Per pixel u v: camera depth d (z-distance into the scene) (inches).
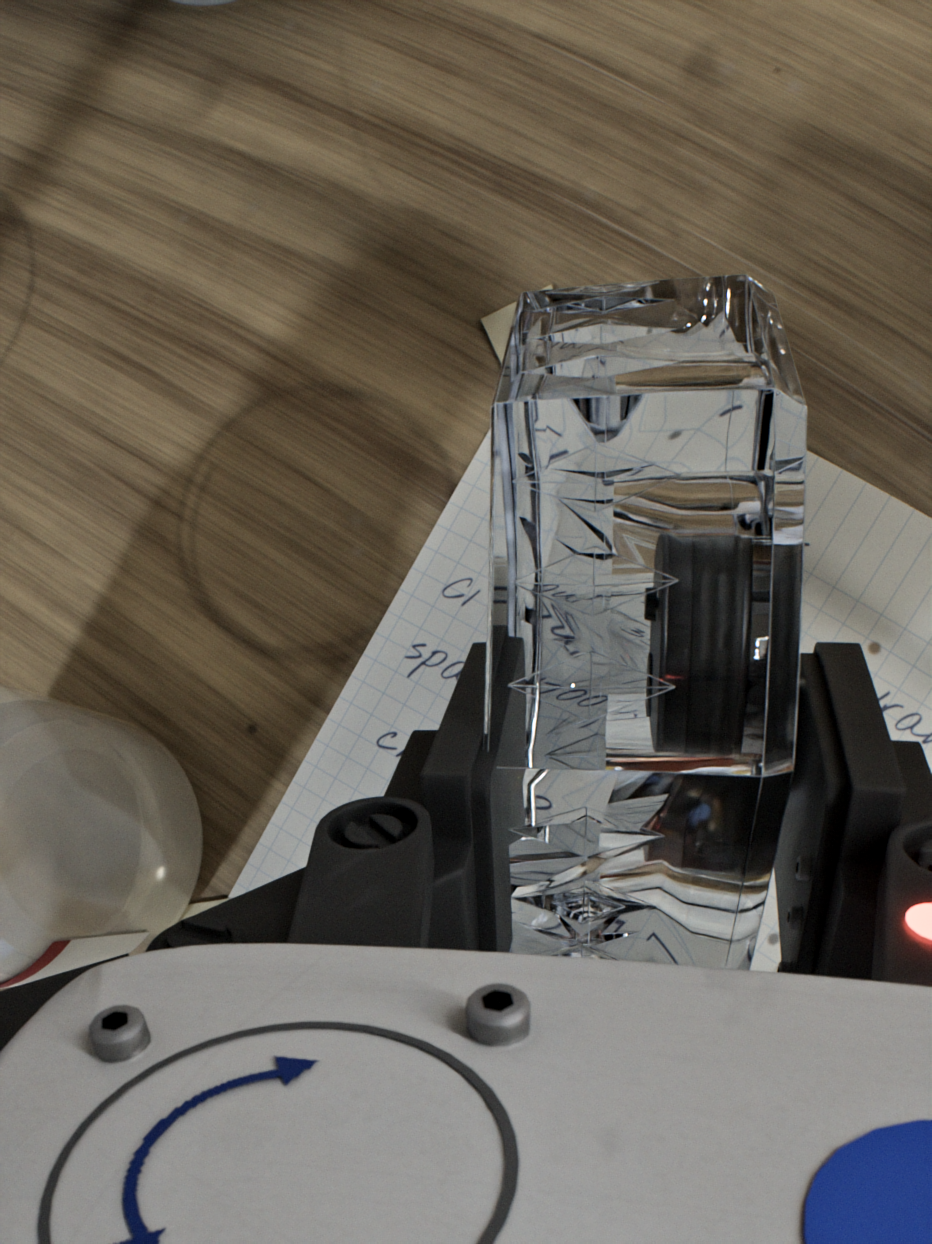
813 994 2.54
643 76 6.12
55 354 8.34
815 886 3.84
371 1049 2.68
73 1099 2.83
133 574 8.55
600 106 6.29
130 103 7.55
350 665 8.04
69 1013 3.18
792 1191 2.03
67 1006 3.22
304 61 6.96
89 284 8.08
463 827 4.21
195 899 8.98
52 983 4.32
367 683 7.99
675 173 6.23
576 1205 2.12
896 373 6.05
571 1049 2.52
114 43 7.46
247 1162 2.44
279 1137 2.48
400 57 6.69
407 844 3.94
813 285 6.10
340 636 8.02
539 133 6.50
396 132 6.87
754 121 5.94
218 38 7.14
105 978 3.29
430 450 7.41
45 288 8.23
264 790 8.54
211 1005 3.01
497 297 6.93
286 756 8.41
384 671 7.92
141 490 8.35
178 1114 2.63
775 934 7.23
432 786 4.12
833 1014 2.46
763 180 6.03
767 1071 2.32
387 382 7.40
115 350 8.14
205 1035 2.89
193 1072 2.77
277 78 7.07
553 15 6.22
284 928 4.09
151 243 7.80
